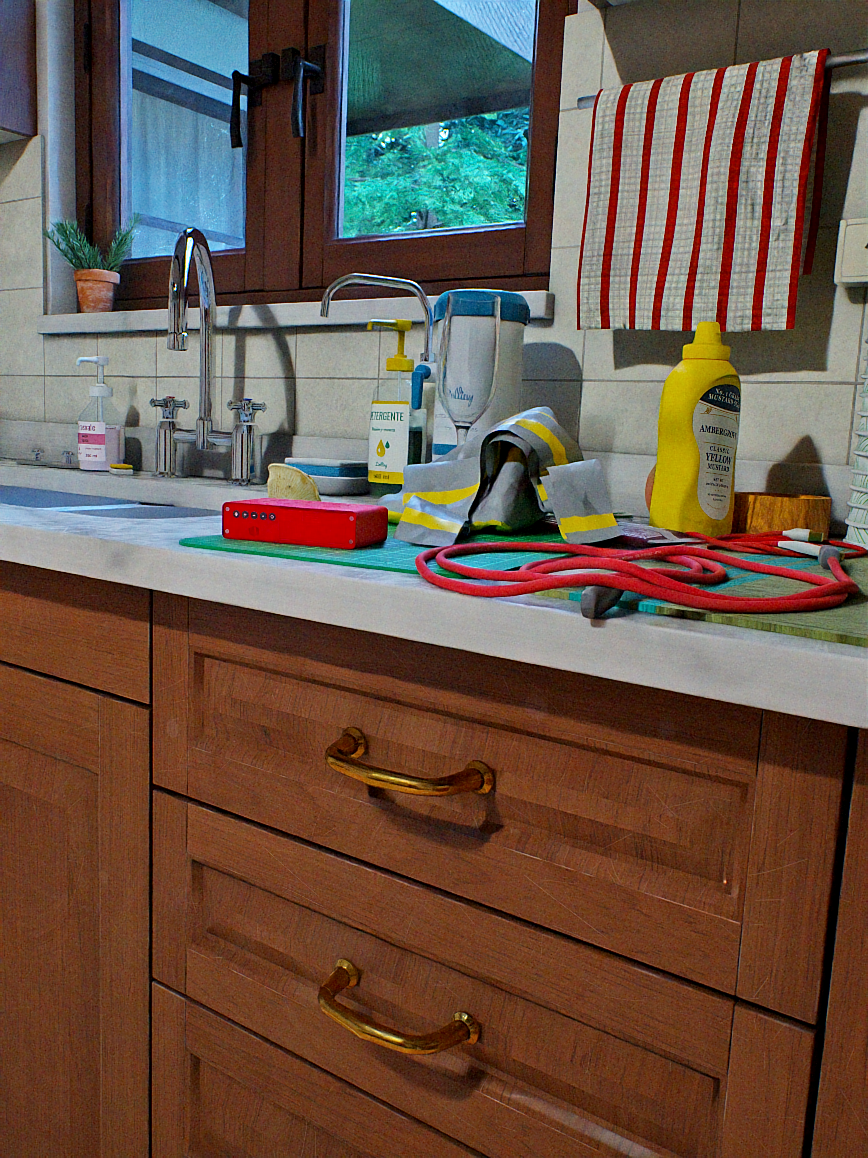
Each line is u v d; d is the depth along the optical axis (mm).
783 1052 498
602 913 551
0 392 1837
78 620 806
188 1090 784
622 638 483
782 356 1020
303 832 680
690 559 656
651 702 521
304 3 1411
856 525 880
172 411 1454
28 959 902
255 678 703
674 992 530
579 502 808
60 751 839
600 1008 557
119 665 780
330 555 657
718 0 1022
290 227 1465
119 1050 831
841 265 947
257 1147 742
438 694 602
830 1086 486
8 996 928
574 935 562
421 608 552
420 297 1119
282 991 709
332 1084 688
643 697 524
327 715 660
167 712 752
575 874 558
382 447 1202
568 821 561
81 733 819
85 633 802
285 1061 713
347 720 651
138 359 1603
